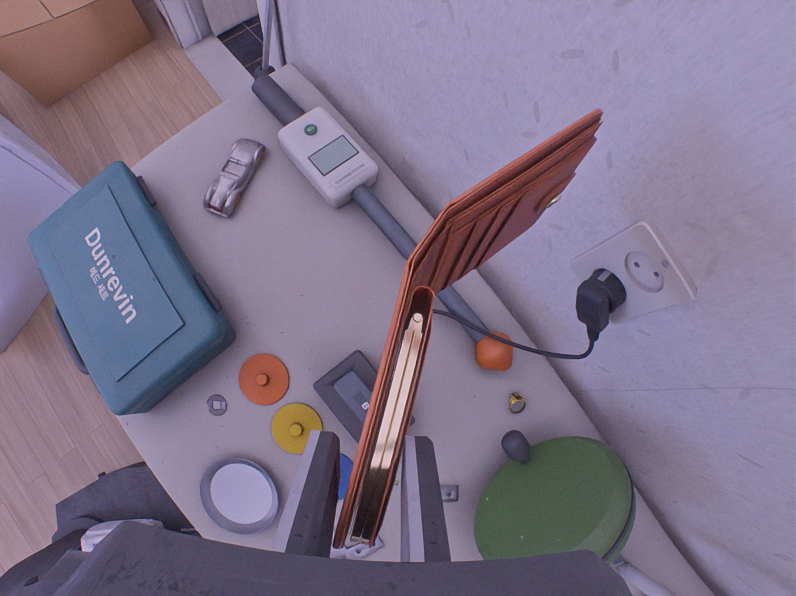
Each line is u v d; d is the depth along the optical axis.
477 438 0.480
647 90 0.192
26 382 1.064
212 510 0.425
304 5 0.442
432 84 0.371
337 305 0.494
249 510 0.436
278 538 0.079
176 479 0.435
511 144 0.340
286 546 0.077
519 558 0.063
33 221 0.918
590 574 0.058
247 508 0.437
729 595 0.477
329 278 0.499
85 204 0.407
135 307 0.393
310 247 0.503
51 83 1.195
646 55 0.177
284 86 0.544
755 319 0.214
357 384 0.403
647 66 0.181
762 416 0.250
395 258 0.511
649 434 0.422
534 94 0.275
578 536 0.308
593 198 0.297
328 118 0.493
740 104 0.155
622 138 0.233
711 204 0.200
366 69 0.448
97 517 0.871
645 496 0.522
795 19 0.131
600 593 0.054
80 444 1.052
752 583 0.408
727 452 0.306
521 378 0.499
